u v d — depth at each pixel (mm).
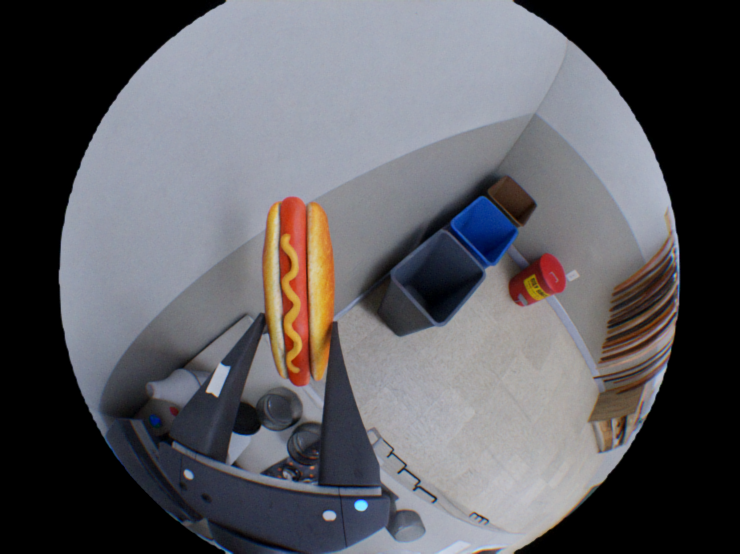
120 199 116
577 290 1395
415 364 1389
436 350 1440
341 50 172
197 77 98
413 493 389
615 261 963
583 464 1012
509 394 1369
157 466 120
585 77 342
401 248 1220
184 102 111
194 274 292
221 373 117
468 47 250
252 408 411
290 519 53
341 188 421
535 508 841
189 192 195
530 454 1169
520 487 1027
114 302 170
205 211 234
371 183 482
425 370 1381
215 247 292
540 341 1563
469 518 518
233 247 325
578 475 935
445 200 1085
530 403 1350
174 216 198
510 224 1173
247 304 491
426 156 553
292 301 159
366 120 309
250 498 56
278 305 164
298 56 152
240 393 126
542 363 1490
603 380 1355
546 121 907
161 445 57
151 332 275
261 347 486
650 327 608
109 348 180
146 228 172
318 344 172
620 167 597
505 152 1220
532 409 1331
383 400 1279
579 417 1302
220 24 51
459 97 400
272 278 159
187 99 111
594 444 1125
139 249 177
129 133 77
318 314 169
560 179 1088
